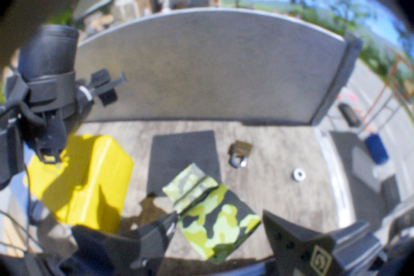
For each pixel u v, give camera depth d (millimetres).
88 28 2701
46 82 50
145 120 441
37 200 219
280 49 231
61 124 75
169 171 330
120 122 446
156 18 199
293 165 318
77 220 147
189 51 260
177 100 375
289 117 389
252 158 340
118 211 253
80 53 233
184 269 198
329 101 294
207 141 377
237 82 316
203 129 404
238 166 319
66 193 174
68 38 53
